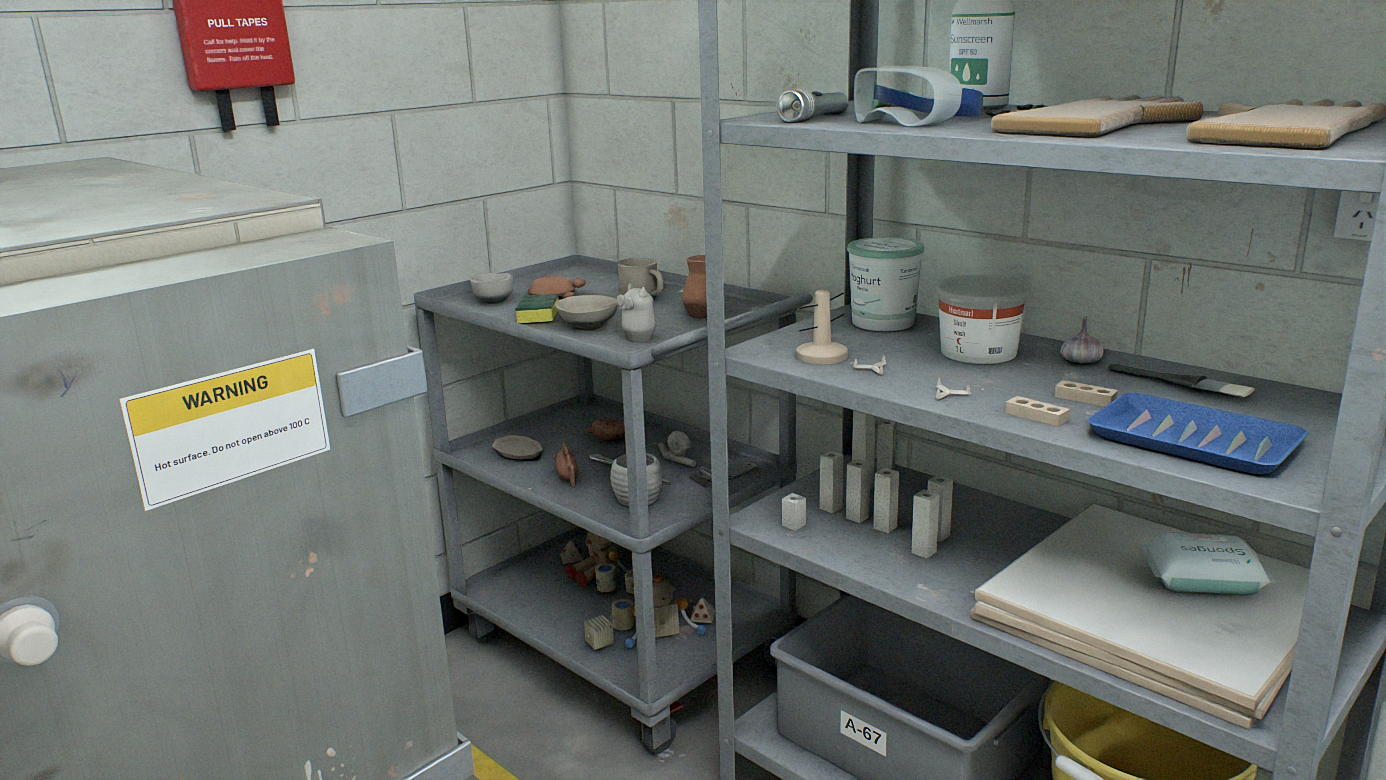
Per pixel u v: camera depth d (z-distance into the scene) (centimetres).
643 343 186.4
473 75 223.2
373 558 94.8
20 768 76.9
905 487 186.9
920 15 174.4
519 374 249.2
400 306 91.4
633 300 184.1
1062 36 159.1
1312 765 117.0
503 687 228.2
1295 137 106.3
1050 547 155.8
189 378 79.6
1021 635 141.6
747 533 172.7
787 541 169.6
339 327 87.6
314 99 199.4
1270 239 146.5
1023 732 173.8
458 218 227.9
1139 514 170.7
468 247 231.3
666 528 188.6
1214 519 162.4
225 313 80.5
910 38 176.7
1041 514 175.5
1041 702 156.8
